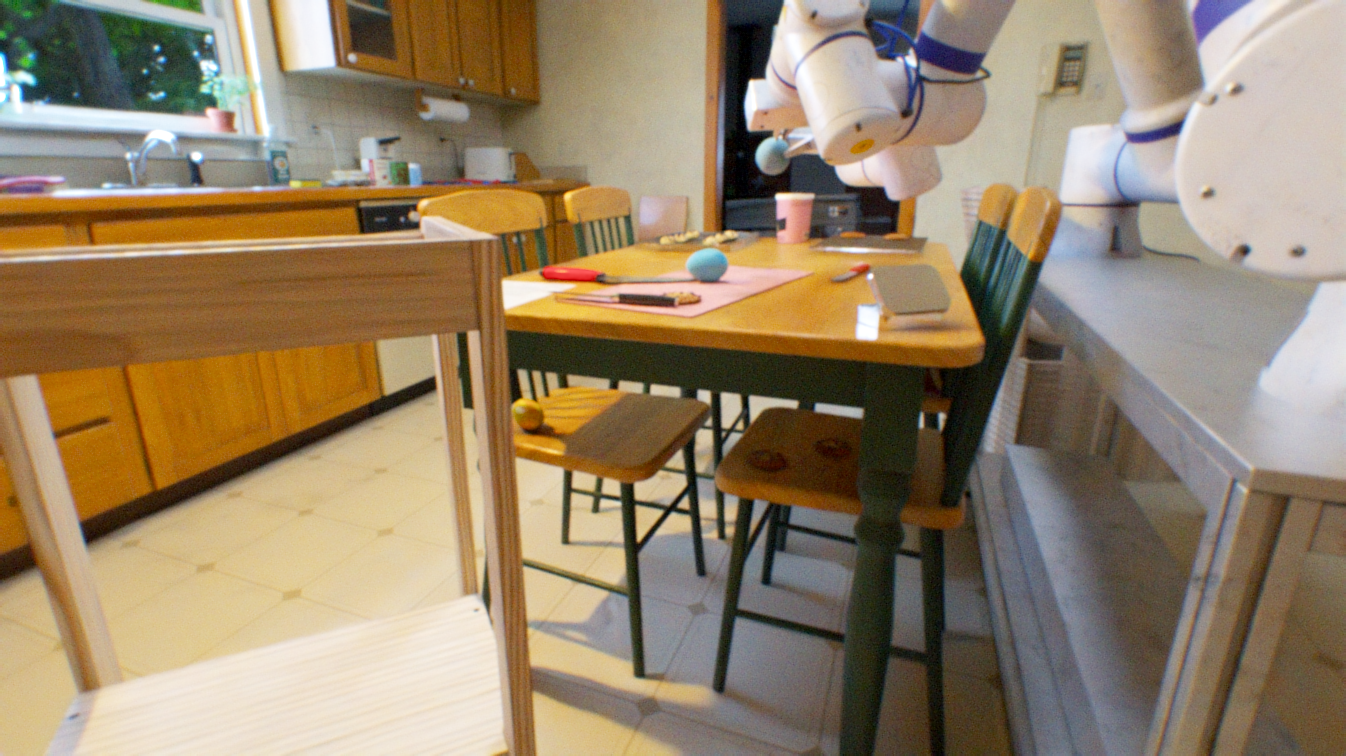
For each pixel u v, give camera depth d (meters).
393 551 1.715
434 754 0.541
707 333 0.841
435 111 3.248
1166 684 0.507
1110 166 1.394
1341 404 0.498
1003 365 0.898
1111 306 0.934
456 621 0.704
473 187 2.977
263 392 2.120
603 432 1.298
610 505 1.942
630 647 1.353
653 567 1.630
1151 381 0.602
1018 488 1.495
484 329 0.417
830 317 0.888
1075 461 1.610
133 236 1.719
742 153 7.670
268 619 1.453
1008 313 0.878
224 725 0.573
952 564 1.627
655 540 1.751
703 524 1.829
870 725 0.988
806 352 0.798
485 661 0.645
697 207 3.820
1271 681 1.242
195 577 1.612
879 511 0.885
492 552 0.487
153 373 1.804
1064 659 1.013
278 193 2.071
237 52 2.598
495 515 0.455
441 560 1.671
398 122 3.348
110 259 0.331
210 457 1.972
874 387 0.837
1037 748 0.928
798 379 0.888
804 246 1.790
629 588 1.233
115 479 1.735
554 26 3.858
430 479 2.126
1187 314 0.876
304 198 2.161
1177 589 1.112
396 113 3.329
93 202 1.608
